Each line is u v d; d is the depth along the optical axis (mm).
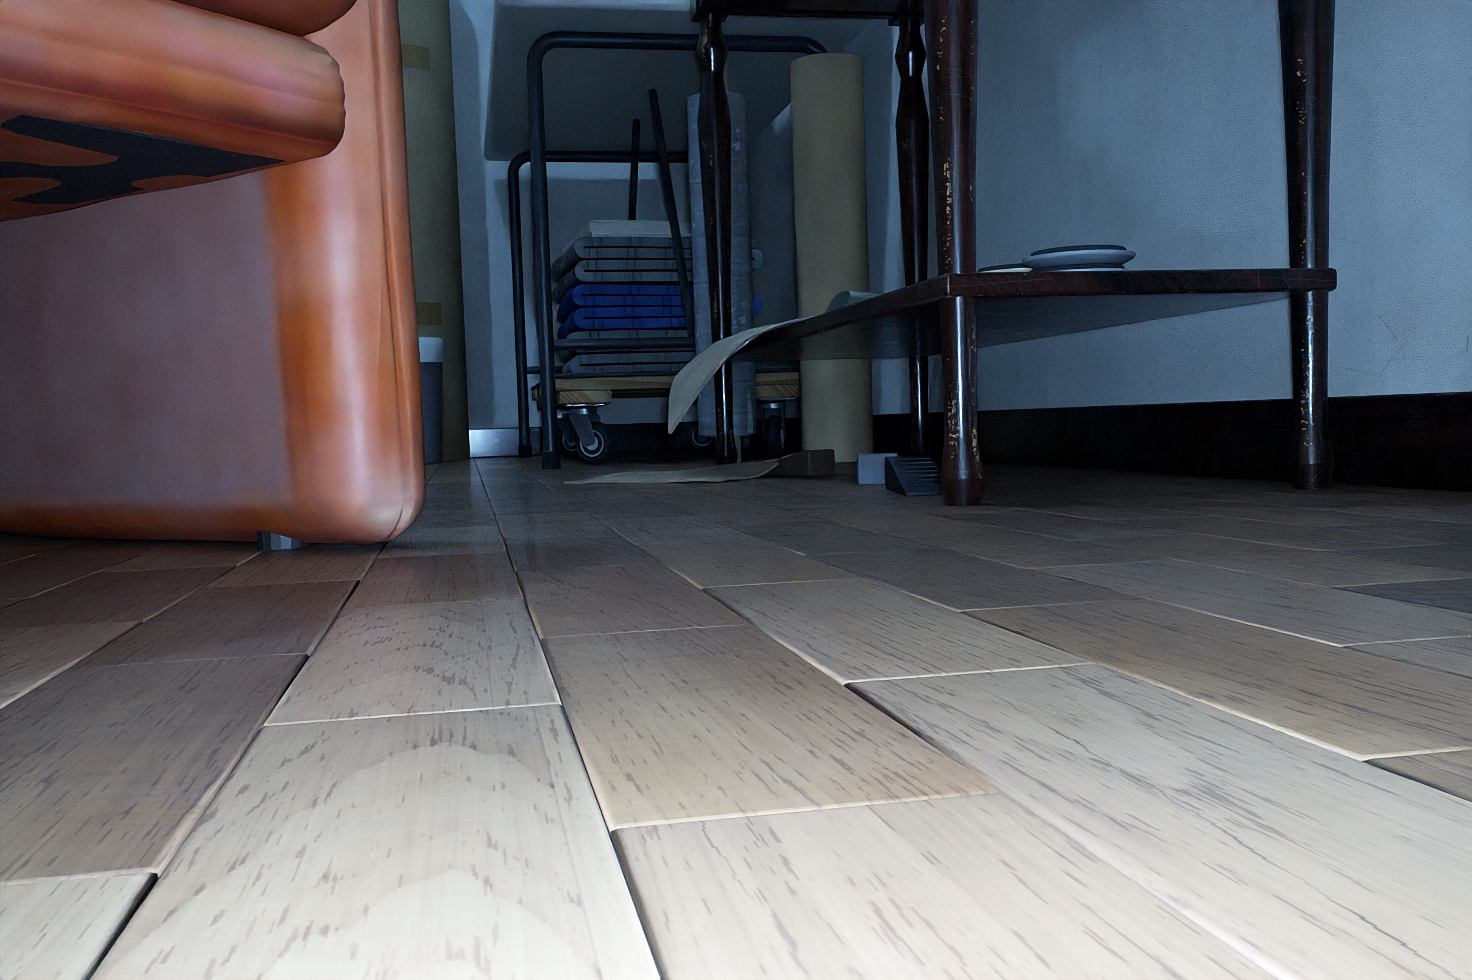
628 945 174
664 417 3346
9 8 558
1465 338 954
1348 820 216
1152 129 1365
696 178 1965
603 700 330
